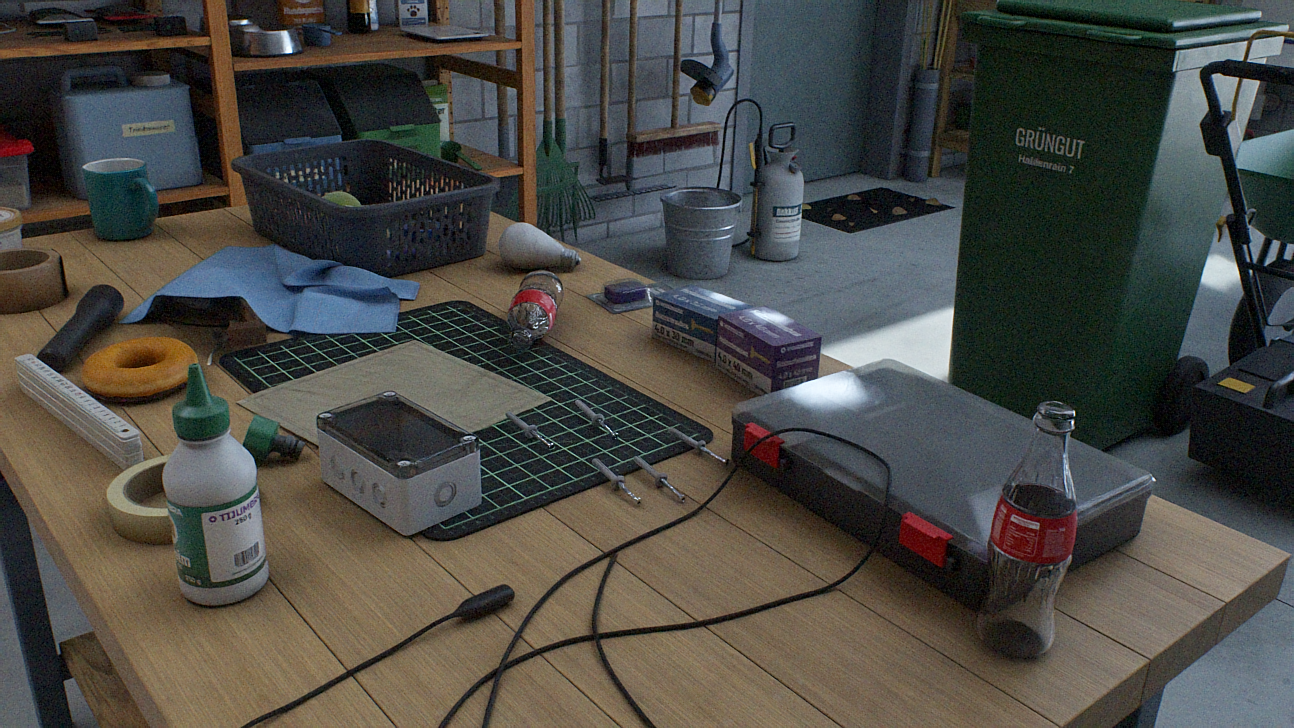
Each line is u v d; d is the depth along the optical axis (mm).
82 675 1615
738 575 832
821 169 5097
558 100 3790
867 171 5234
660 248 4123
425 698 700
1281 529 2418
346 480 906
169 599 787
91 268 1419
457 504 890
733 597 807
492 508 905
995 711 703
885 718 694
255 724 669
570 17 3804
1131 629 784
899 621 786
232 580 775
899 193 4917
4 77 2813
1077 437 2598
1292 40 4902
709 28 4205
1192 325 3536
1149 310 2544
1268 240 3317
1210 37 2237
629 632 763
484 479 948
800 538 881
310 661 730
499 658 738
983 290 2688
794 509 921
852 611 795
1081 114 2373
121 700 1569
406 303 1334
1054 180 2464
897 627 779
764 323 1139
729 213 3733
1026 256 2570
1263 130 5393
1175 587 833
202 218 1630
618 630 763
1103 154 2359
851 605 801
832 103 5000
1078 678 734
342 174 1665
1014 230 2577
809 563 849
